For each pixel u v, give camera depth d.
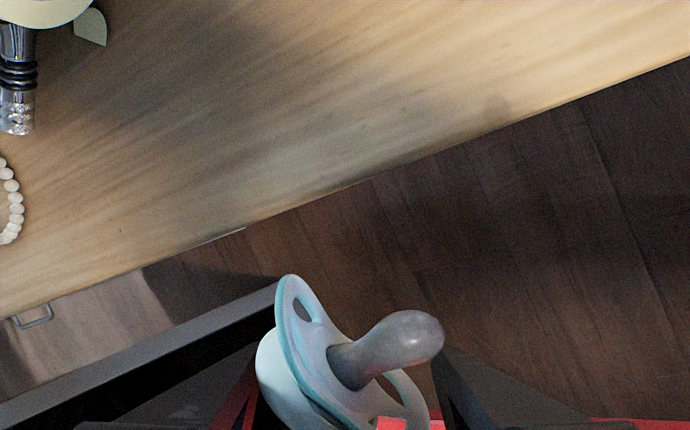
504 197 1.253
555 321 1.295
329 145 0.266
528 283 1.294
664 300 1.170
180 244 0.336
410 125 0.244
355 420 0.184
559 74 0.210
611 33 0.198
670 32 0.190
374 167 0.259
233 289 1.743
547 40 0.208
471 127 0.232
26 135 0.368
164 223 0.335
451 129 0.236
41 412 1.223
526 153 1.200
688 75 1.022
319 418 0.180
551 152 1.175
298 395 0.178
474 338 1.408
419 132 0.243
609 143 1.119
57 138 0.355
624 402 1.283
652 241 1.143
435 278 1.402
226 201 0.307
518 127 1.189
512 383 0.172
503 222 1.273
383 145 0.253
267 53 0.264
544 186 1.205
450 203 1.317
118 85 0.315
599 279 1.217
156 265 1.872
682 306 1.157
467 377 0.177
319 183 0.275
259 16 0.260
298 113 0.268
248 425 0.193
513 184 1.234
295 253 1.582
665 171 1.090
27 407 1.211
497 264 1.314
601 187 1.153
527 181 1.218
